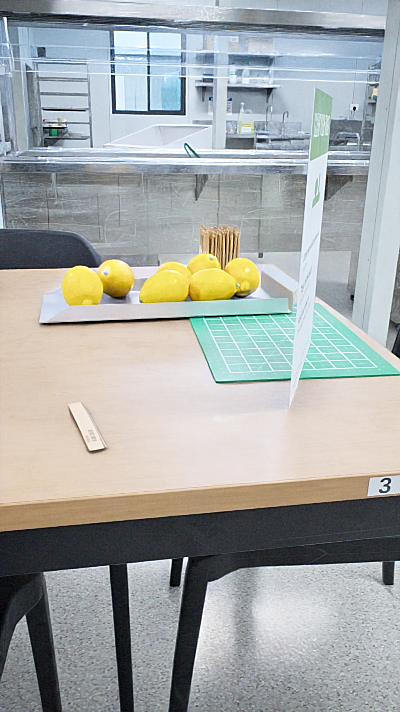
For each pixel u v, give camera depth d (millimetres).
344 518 529
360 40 3042
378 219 2089
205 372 705
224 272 919
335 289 4008
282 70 7541
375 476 507
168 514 485
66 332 830
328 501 509
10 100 2748
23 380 674
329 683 1173
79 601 1362
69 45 7053
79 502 466
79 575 1440
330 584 1427
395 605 1368
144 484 485
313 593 1398
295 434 568
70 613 1328
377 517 536
